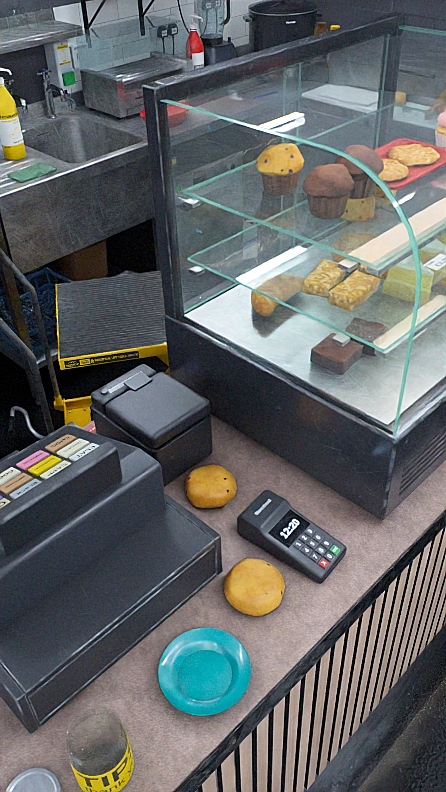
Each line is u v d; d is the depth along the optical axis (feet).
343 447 3.741
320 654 3.385
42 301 10.265
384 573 3.608
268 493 3.834
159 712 3.074
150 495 3.431
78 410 8.762
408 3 10.506
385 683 5.313
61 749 2.961
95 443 3.667
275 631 3.367
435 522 3.859
